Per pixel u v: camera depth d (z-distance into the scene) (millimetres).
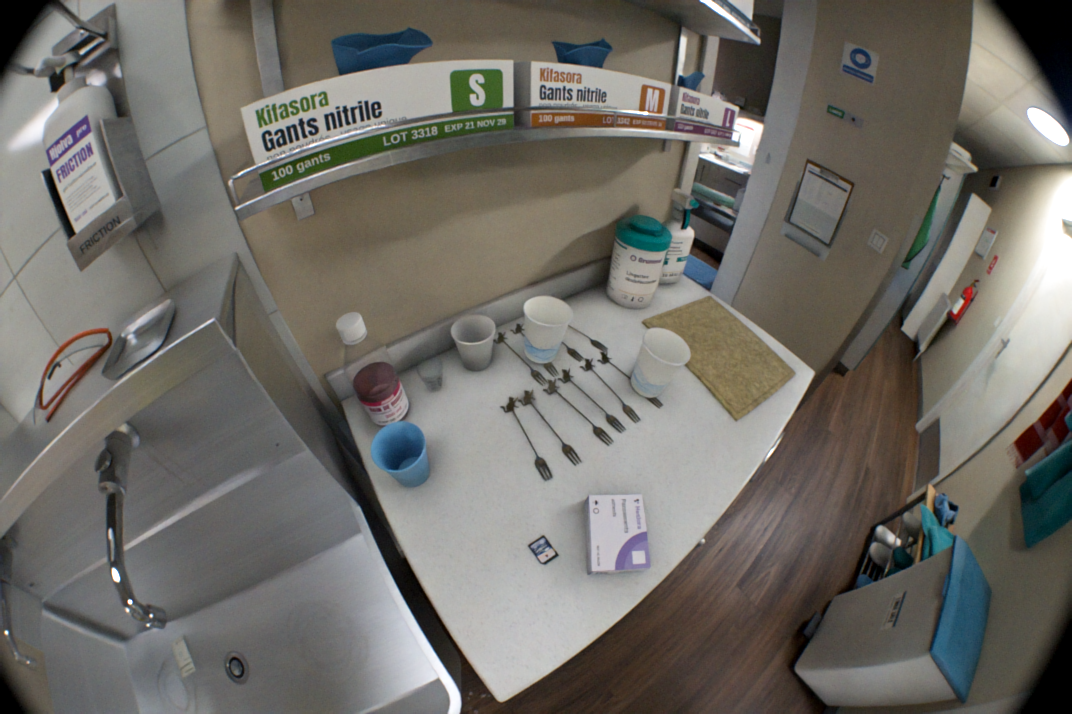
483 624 308
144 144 133
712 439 467
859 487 1198
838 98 614
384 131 211
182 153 173
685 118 367
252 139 150
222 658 367
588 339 613
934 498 663
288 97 147
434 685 417
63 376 149
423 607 457
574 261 663
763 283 1379
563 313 548
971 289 1003
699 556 1110
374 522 471
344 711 366
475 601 326
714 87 2103
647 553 335
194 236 235
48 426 102
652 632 930
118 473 184
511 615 316
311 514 520
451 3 228
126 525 263
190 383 278
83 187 80
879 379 1736
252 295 305
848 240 903
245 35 137
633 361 577
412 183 378
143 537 292
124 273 187
